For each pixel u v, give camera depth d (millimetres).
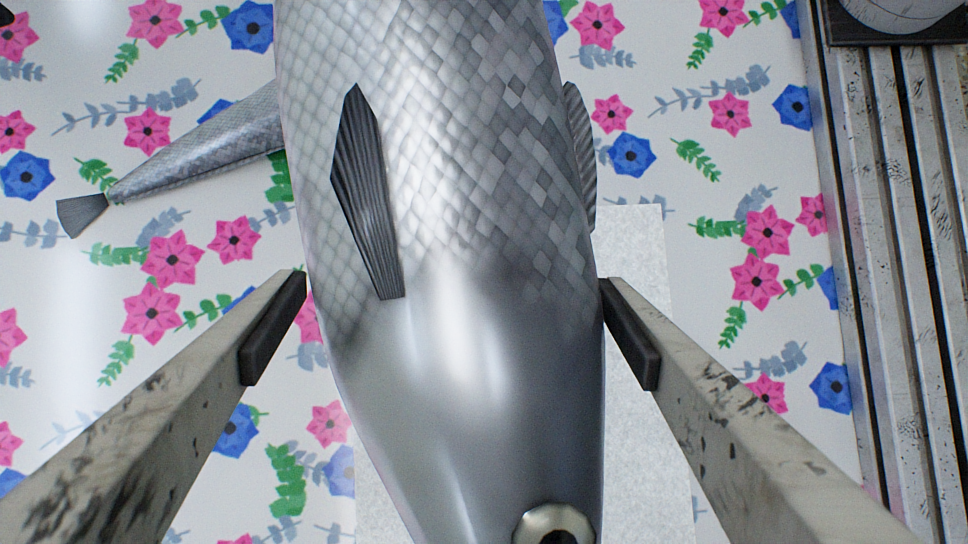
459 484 88
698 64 483
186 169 428
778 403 450
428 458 89
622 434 436
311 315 434
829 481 56
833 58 453
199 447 70
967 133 447
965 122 448
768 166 476
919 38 448
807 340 458
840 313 460
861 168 437
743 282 461
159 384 69
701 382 75
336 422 425
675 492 433
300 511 416
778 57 489
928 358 421
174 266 432
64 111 442
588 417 94
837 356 458
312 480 419
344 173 93
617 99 474
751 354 454
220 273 434
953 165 444
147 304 427
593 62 477
